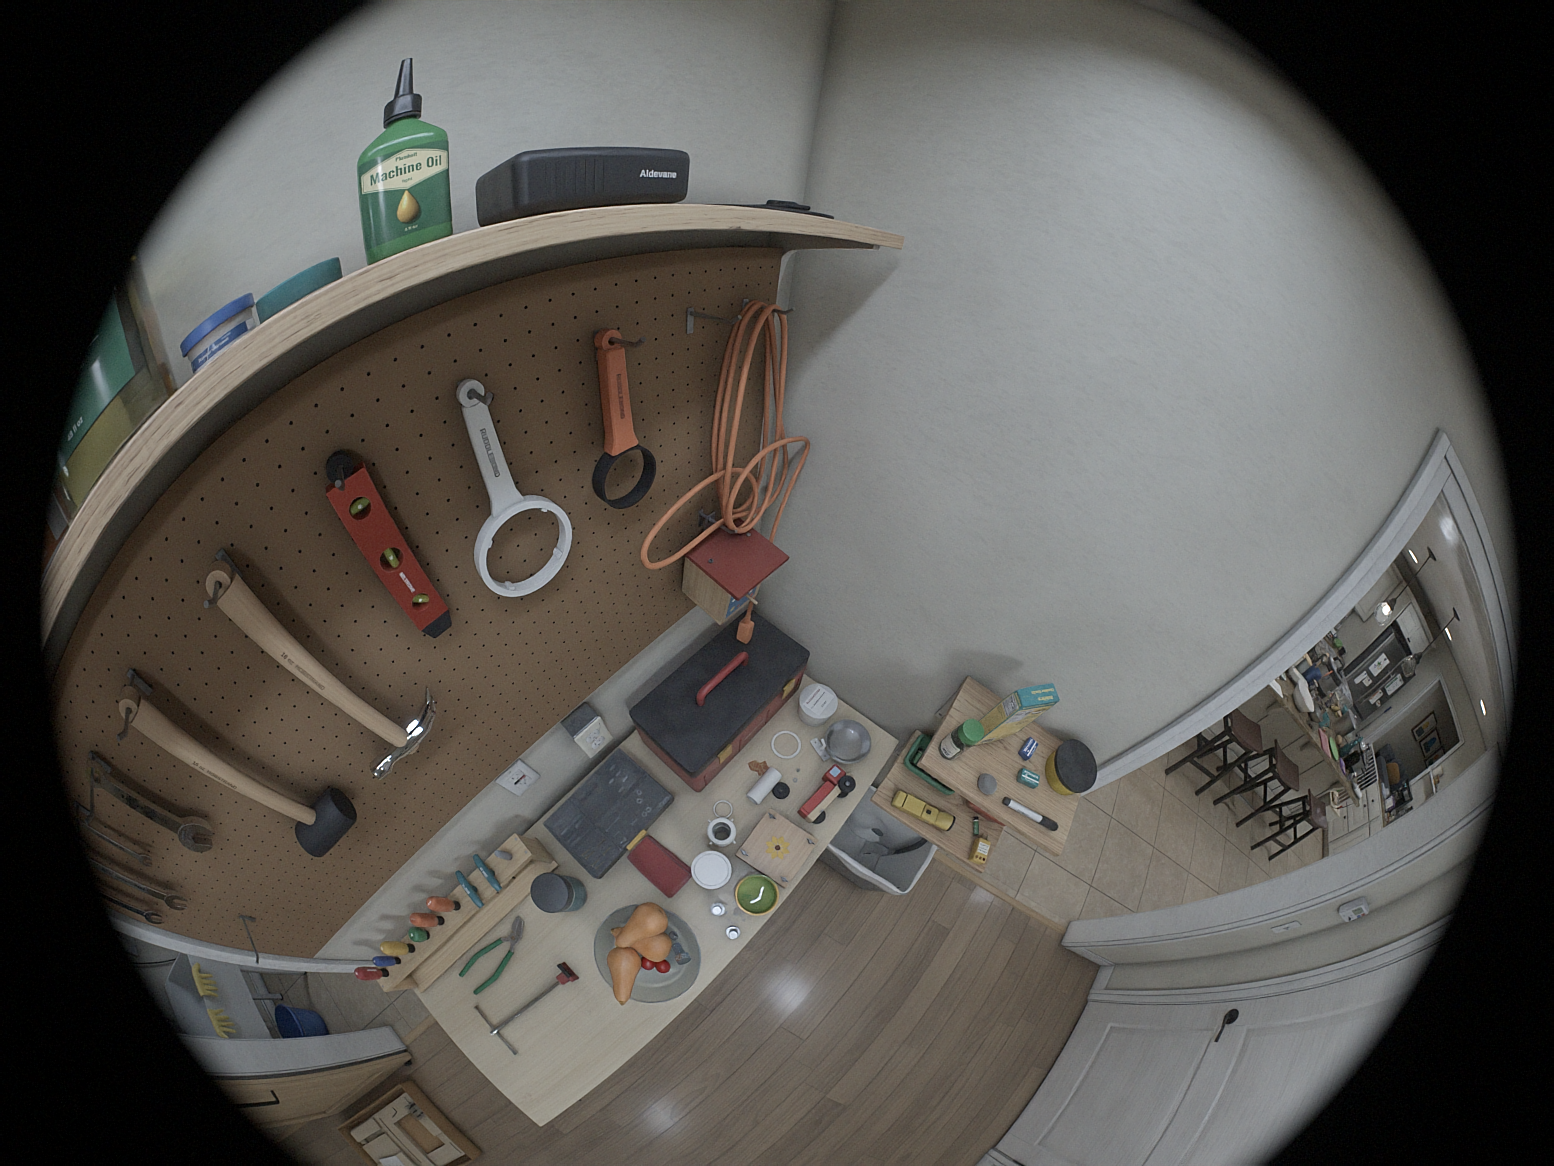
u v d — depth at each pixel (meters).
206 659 0.122
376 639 0.309
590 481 0.468
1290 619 0.307
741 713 0.885
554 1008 0.549
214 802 0.122
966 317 0.442
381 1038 0.548
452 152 0.122
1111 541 0.490
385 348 0.188
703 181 0.320
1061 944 1.341
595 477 0.450
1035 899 1.510
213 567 0.107
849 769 1.011
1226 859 1.497
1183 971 0.748
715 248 0.377
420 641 0.363
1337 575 0.220
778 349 0.644
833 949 1.375
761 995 1.224
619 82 0.157
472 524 0.360
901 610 0.862
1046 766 0.712
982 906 1.502
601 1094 0.806
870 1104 0.885
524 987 0.563
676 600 0.796
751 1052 1.050
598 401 0.407
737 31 0.149
